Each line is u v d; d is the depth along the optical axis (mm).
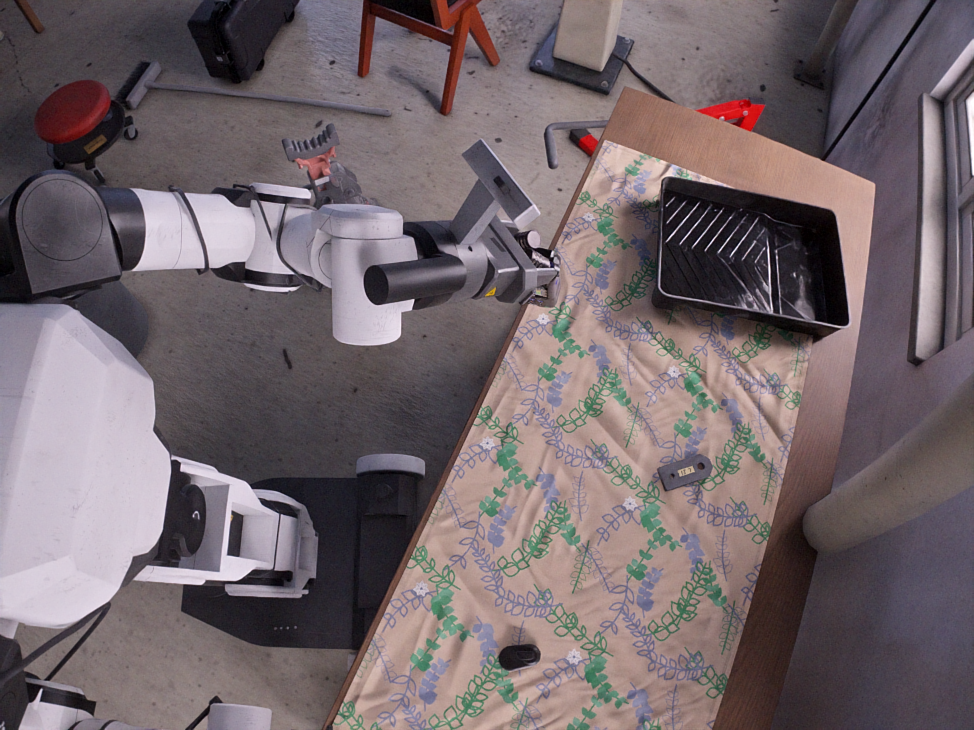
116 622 1576
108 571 461
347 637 1441
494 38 2579
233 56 2269
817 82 2538
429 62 2503
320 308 2001
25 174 2245
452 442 1826
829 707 932
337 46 2544
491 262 614
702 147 1212
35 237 452
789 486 926
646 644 827
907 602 859
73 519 411
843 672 942
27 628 1549
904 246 1342
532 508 905
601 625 838
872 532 723
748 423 967
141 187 2208
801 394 990
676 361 1009
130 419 509
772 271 1076
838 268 1038
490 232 649
